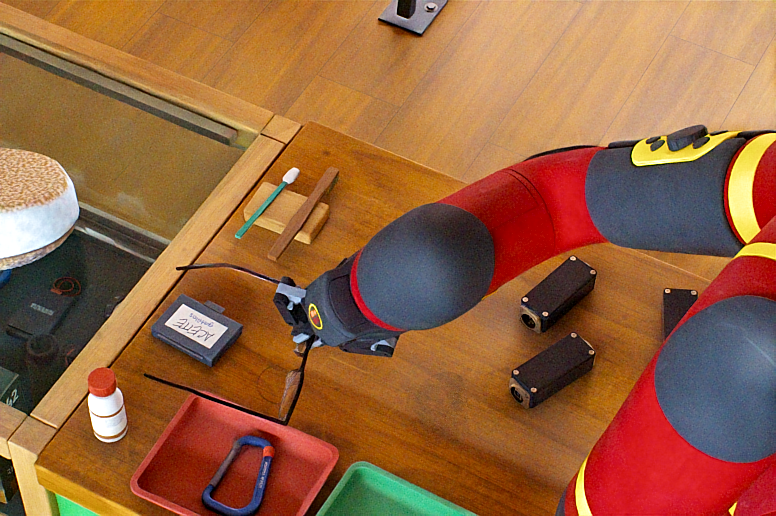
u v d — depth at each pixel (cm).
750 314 109.5
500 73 362.4
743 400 111.4
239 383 198.2
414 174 218.7
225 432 193.6
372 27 370.6
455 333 203.1
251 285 207.1
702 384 113.0
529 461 192.1
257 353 200.9
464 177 344.0
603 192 142.0
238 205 215.6
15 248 200.1
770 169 124.8
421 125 352.7
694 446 117.1
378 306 148.8
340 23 371.2
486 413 196.1
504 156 347.7
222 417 194.5
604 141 350.6
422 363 200.3
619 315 205.1
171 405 196.1
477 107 356.1
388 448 192.9
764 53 367.3
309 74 361.4
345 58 364.5
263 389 197.7
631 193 138.3
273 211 211.8
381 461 191.9
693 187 131.3
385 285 146.3
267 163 219.6
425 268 143.0
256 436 192.2
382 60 364.3
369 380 198.7
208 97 226.8
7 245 199.5
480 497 189.1
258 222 212.3
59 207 201.7
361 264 149.8
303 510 185.2
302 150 221.0
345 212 214.6
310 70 362.1
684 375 114.2
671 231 135.2
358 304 152.8
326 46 366.7
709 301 113.3
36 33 233.8
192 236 211.9
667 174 134.5
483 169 345.4
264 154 220.6
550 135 351.5
